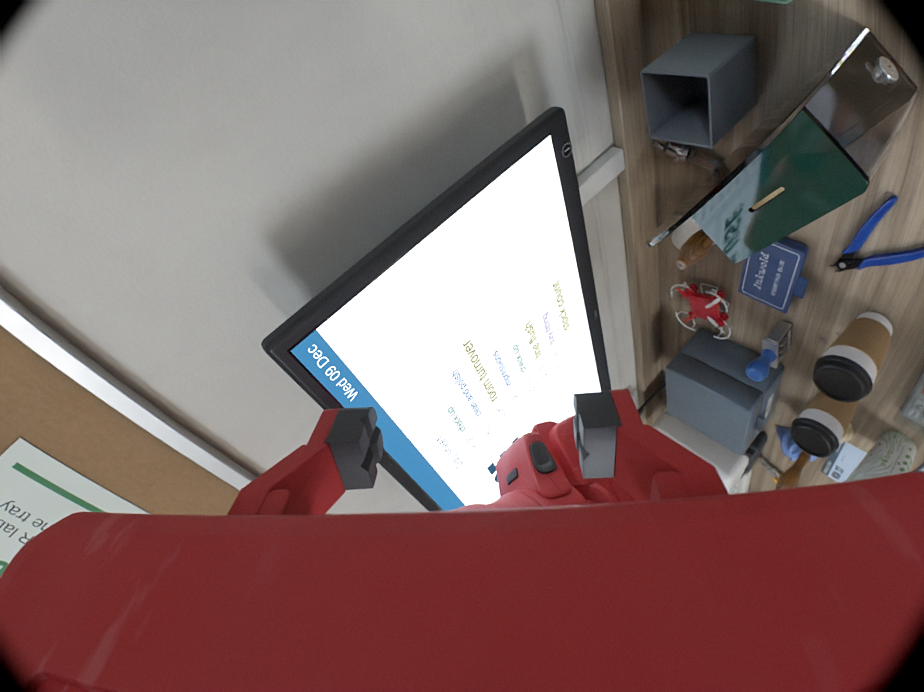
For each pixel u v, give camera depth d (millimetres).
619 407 121
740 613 64
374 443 138
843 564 67
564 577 74
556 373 566
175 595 79
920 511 70
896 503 73
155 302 342
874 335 490
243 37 299
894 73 319
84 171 277
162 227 323
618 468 121
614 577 73
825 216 490
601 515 84
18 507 321
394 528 87
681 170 607
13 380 288
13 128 240
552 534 81
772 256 565
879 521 71
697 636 63
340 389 368
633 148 587
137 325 341
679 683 58
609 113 560
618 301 780
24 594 80
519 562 77
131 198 302
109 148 280
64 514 348
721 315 713
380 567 80
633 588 71
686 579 70
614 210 657
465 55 408
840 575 65
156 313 346
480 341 449
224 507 450
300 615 74
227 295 376
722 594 67
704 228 434
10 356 281
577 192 440
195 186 325
